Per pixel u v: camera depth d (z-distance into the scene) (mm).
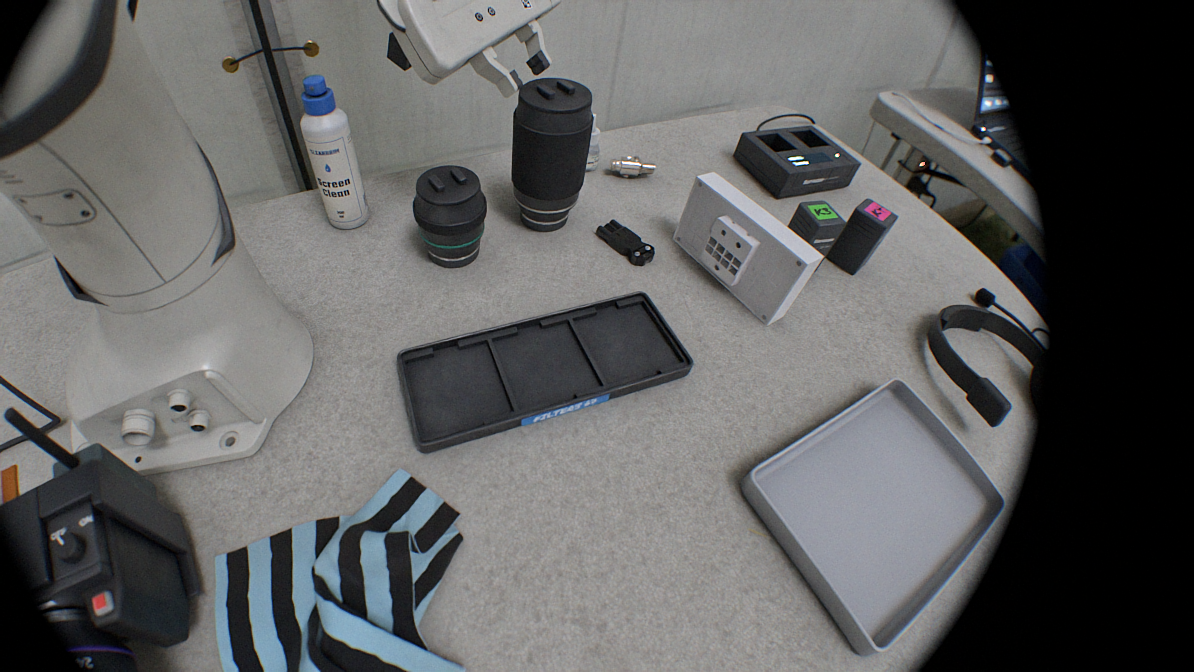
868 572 308
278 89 552
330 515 343
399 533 304
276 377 383
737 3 722
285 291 487
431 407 395
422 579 311
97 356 312
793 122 751
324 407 401
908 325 468
